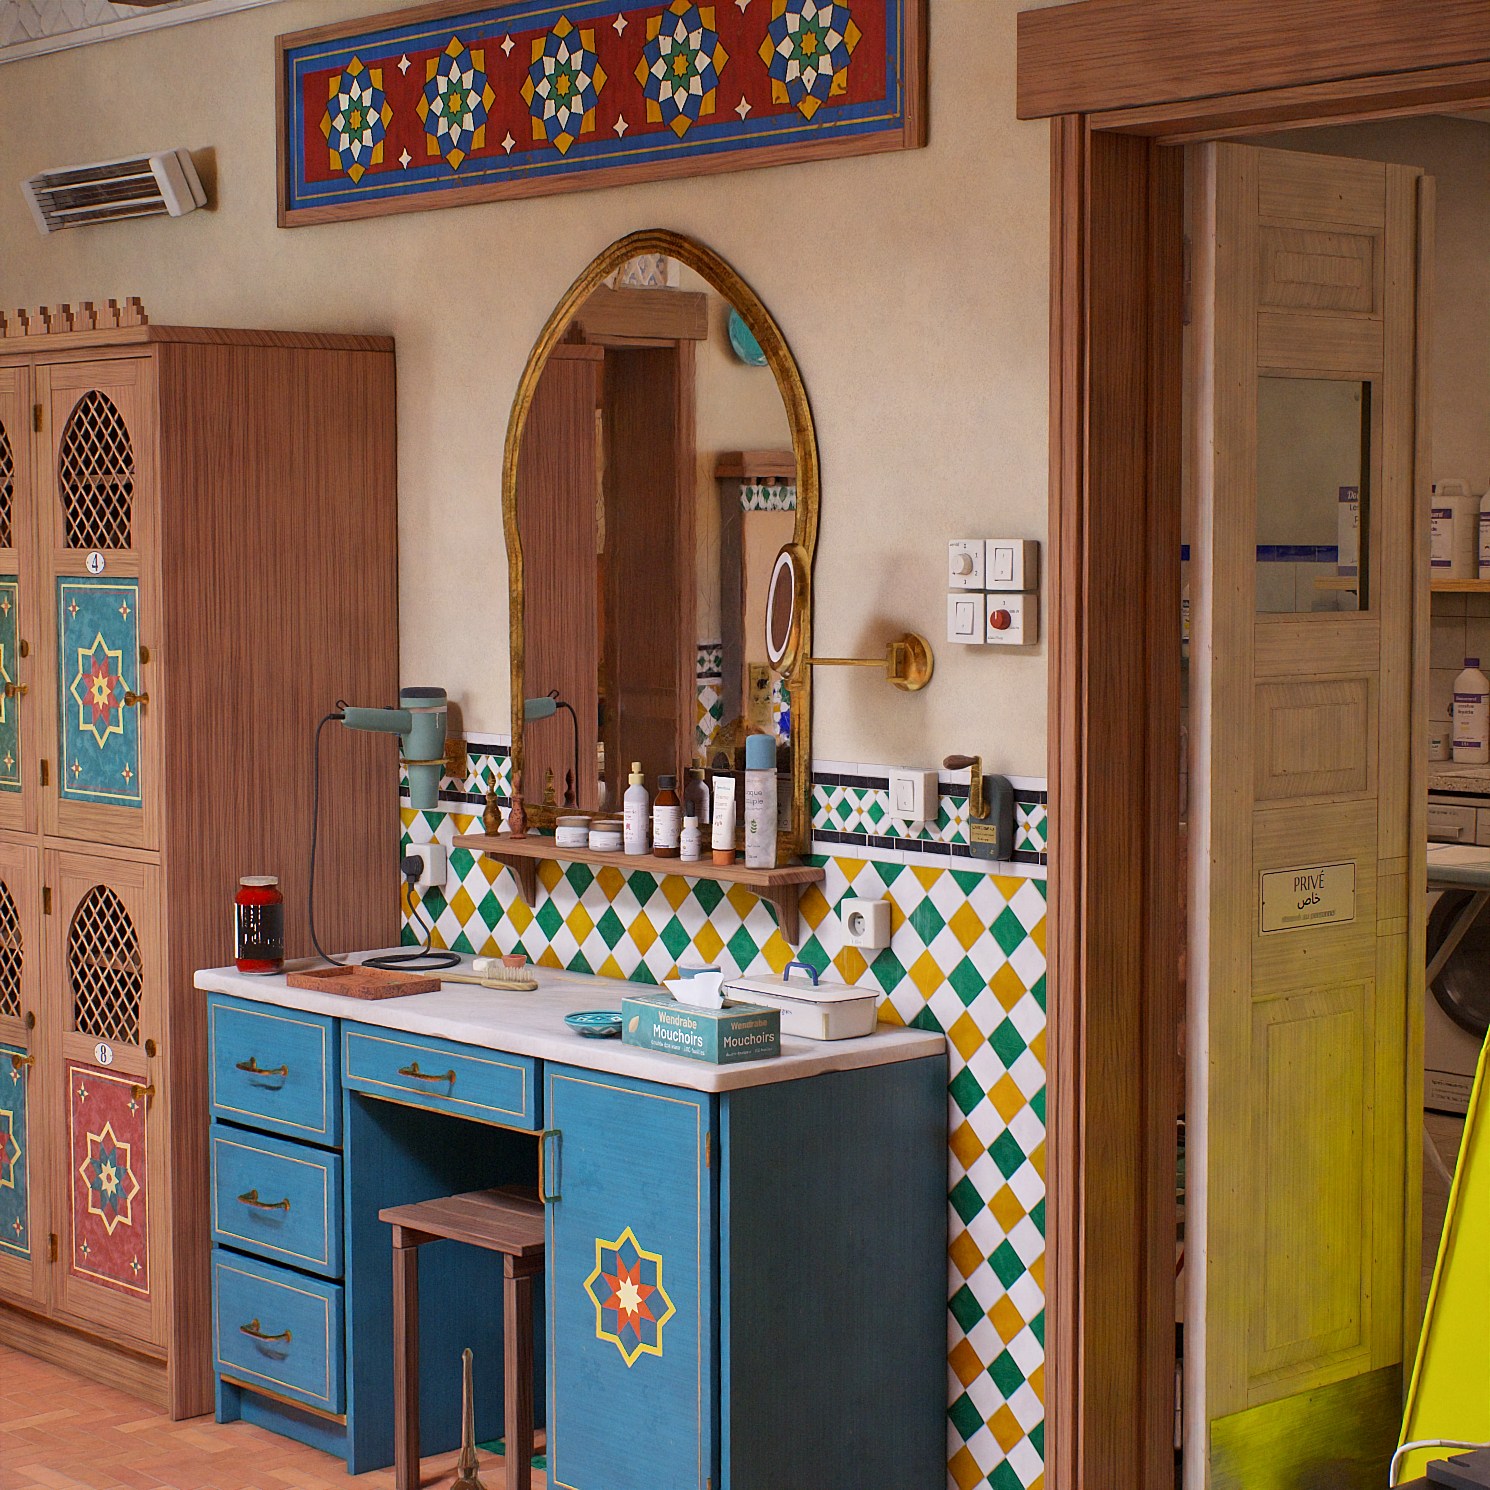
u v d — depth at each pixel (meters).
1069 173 4.384
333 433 5.541
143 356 5.329
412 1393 5.014
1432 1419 4.673
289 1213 5.179
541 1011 4.889
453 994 5.068
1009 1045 4.580
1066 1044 4.470
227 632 5.411
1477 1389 4.648
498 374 5.406
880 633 4.737
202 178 6.071
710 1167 4.382
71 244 6.449
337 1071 5.072
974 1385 4.667
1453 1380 4.659
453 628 5.539
